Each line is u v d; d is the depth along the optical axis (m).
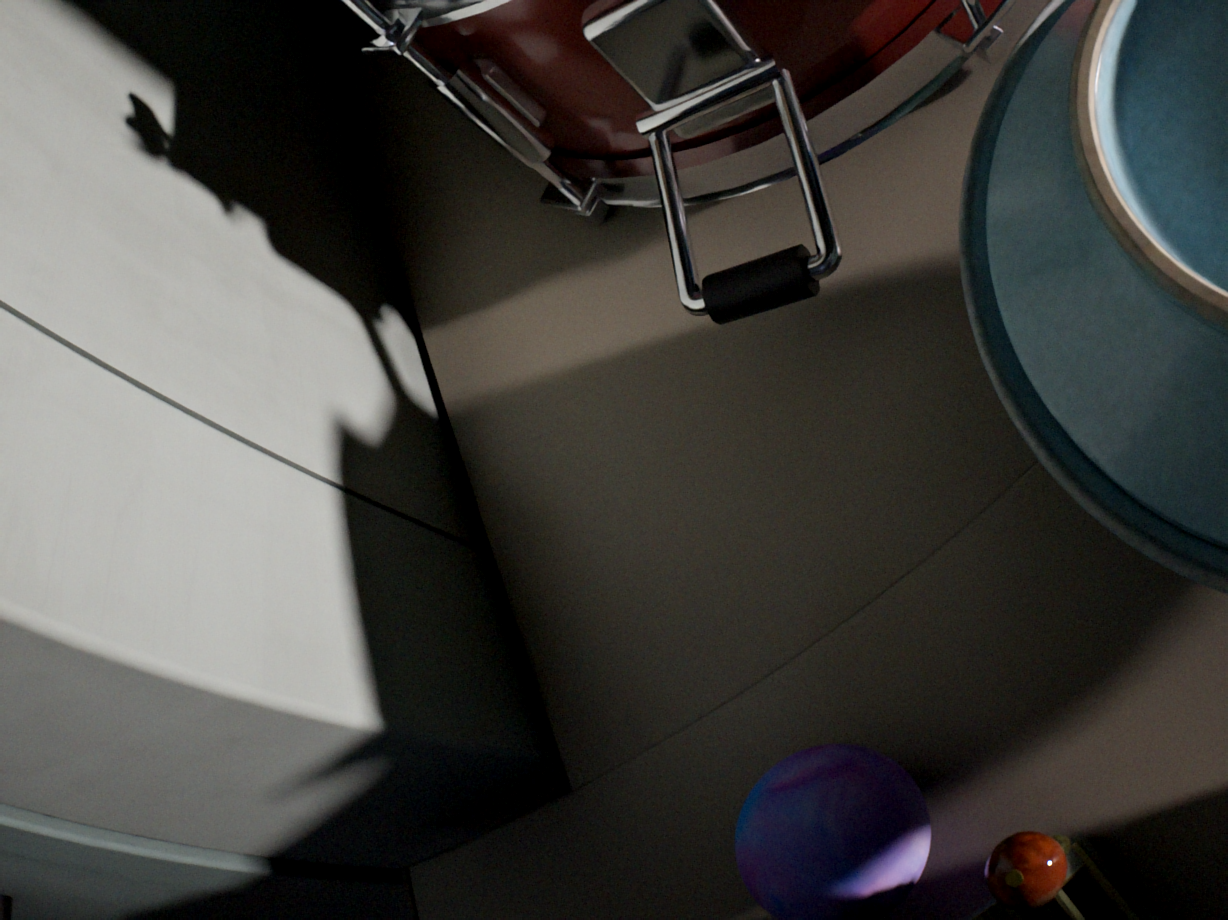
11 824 0.140
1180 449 0.083
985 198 0.140
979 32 0.193
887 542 0.150
